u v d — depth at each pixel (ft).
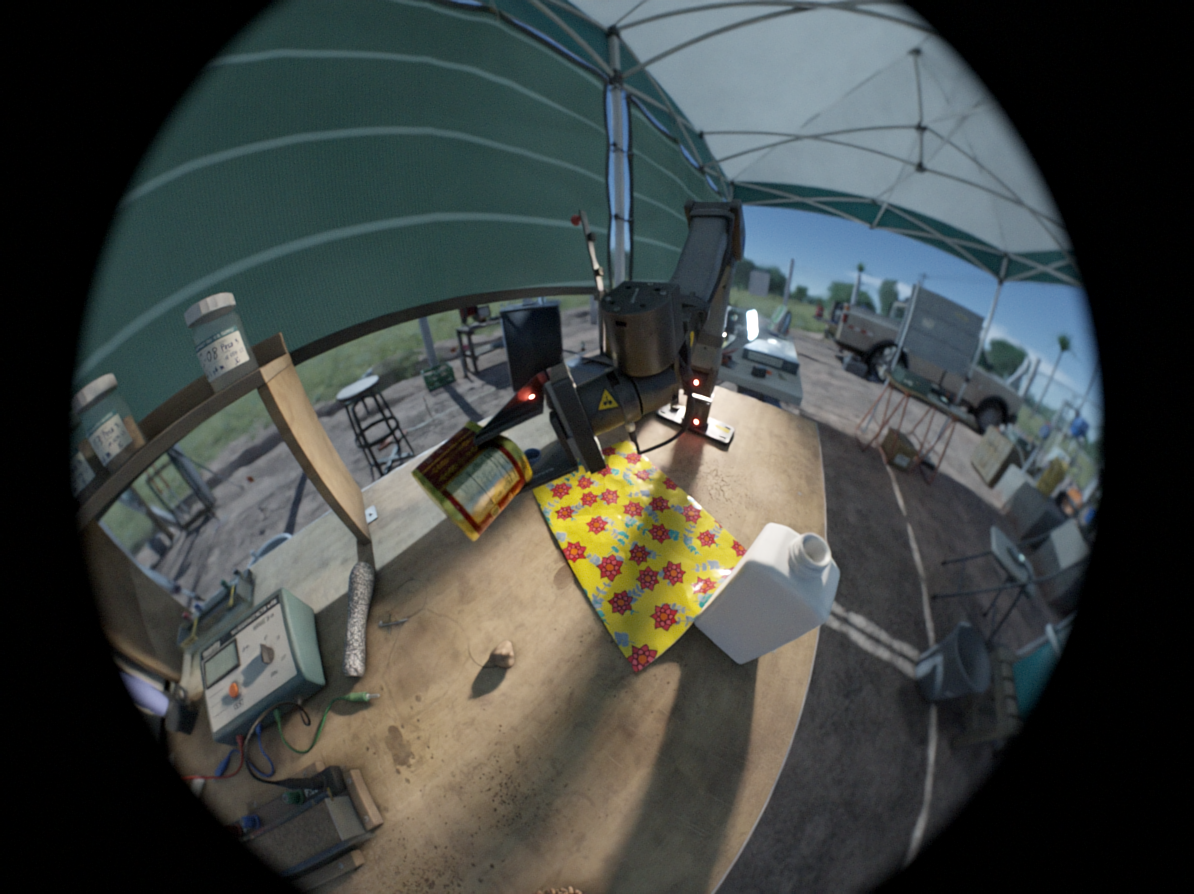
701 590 0.815
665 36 1.088
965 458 3.753
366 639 0.620
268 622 0.385
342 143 0.538
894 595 2.002
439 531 1.103
